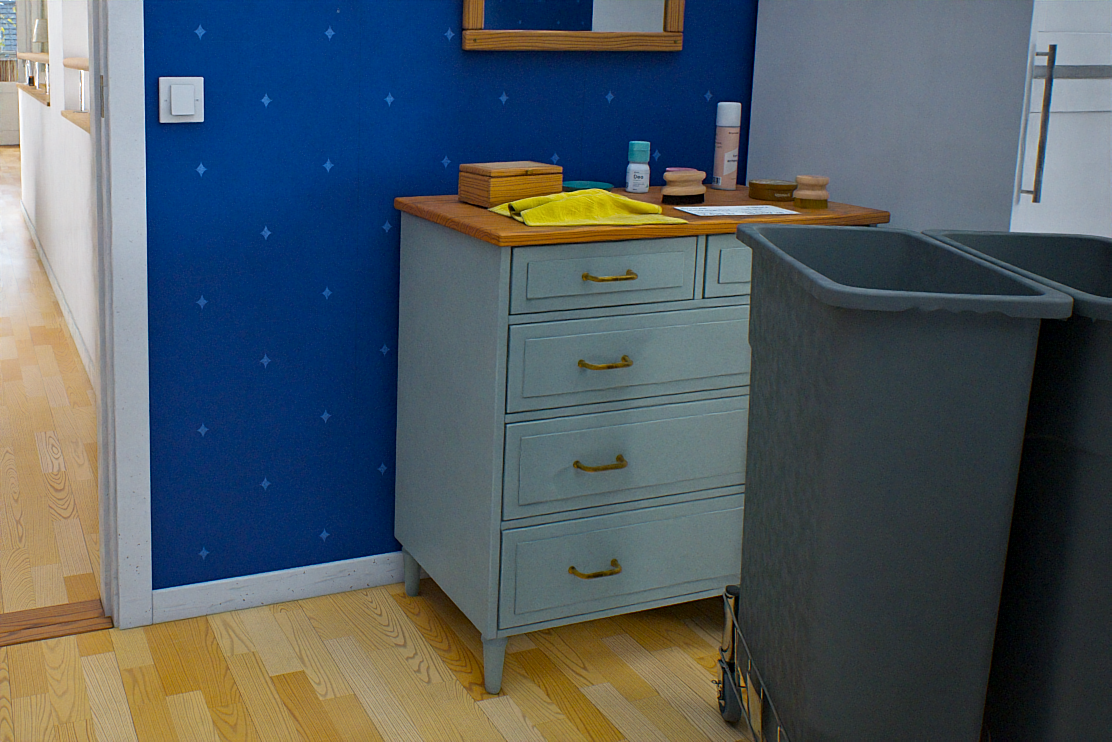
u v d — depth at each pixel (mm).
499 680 1872
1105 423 1237
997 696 1439
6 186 8651
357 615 2135
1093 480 1254
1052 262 1640
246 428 2113
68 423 3214
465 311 1866
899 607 1310
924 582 1299
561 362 1797
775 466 1514
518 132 2216
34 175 6070
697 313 1879
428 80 2133
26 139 6650
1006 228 1808
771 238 1710
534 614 1857
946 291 1516
